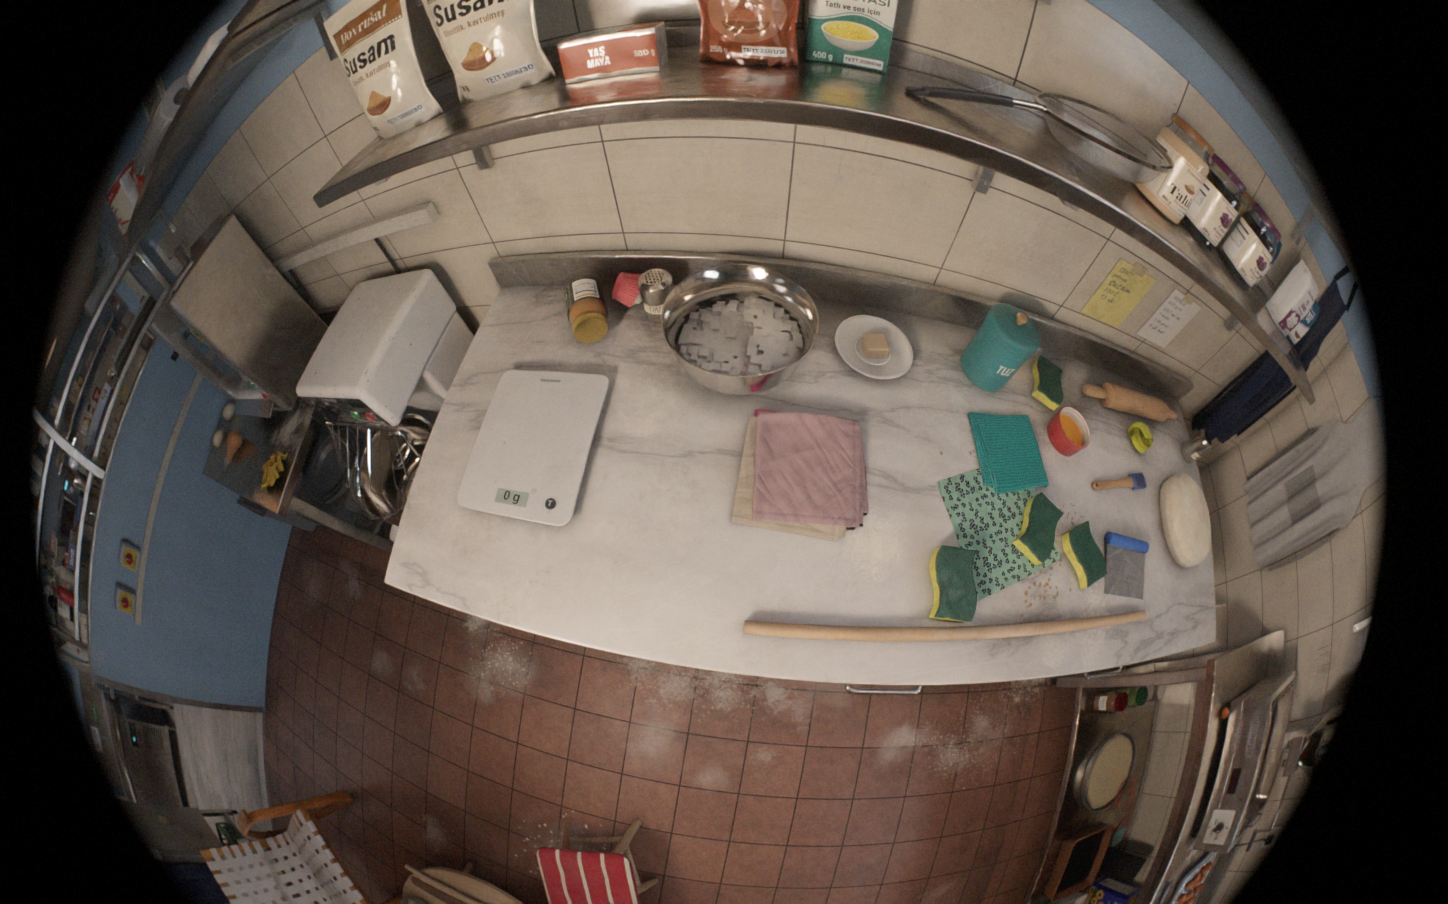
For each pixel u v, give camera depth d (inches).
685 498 24.85
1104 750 33.29
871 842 40.41
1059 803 32.57
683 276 30.58
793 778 45.59
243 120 9.32
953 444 25.45
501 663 52.76
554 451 25.64
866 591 22.24
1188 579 19.42
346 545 60.24
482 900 28.51
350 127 15.92
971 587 20.83
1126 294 20.38
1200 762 12.35
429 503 25.40
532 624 22.23
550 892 30.38
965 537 22.99
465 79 11.53
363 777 43.21
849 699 49.44
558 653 53.38
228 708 34.70
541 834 42.32
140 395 19.69
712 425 26.63
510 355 29.88
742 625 21.92
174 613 26.76
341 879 22.44
